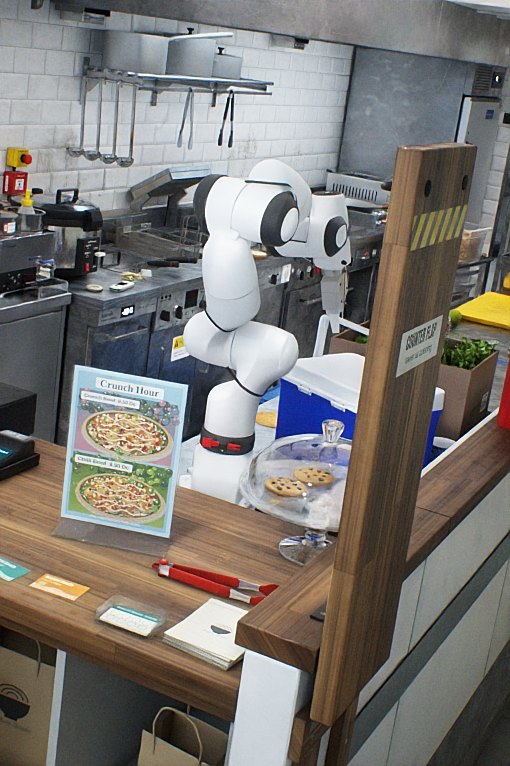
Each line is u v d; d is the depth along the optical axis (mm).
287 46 6289
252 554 2139
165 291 4476
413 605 2138
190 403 4976
